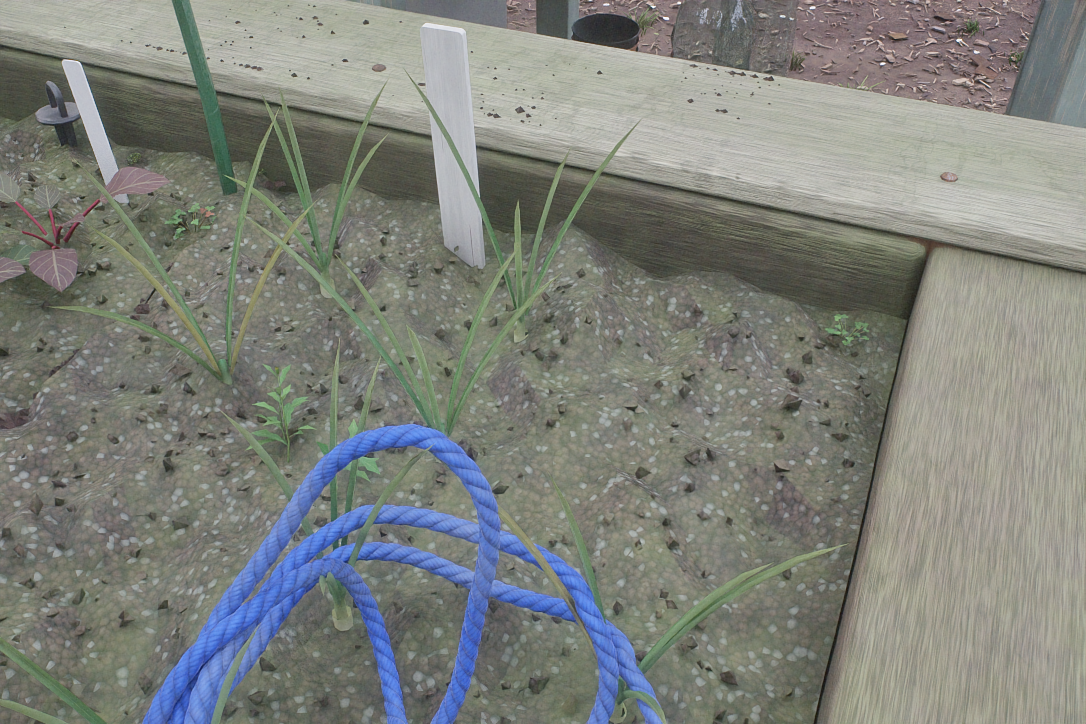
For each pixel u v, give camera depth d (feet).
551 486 1.933
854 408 2.054
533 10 7.667
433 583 1.771
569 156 2.360
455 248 2.431
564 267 2.360
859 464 1.940
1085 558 1.586
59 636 1.693
